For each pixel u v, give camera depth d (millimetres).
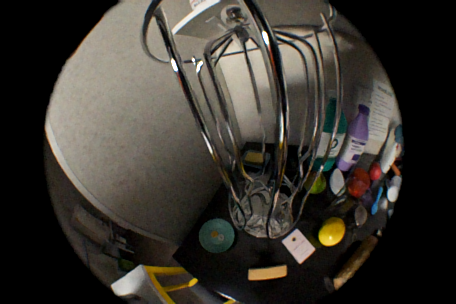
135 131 146
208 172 341
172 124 216
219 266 143
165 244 811
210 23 118
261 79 309
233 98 421
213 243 195
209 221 240
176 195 236
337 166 218
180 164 245
